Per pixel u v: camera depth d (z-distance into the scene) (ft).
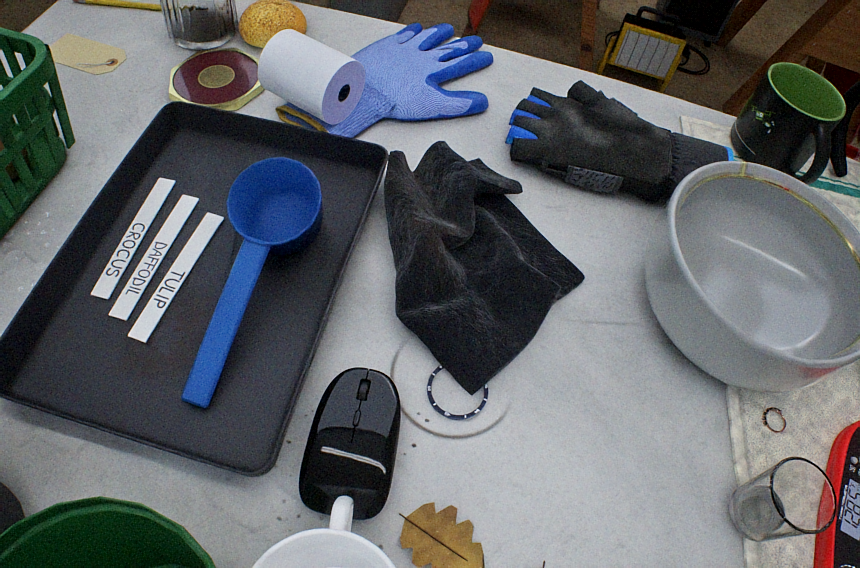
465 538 1.215
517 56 2.152
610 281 1.639
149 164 1.619
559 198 1.783
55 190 1.568
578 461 1.347
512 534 1.240
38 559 0.842
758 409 1.461
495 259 1.552
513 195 1.765
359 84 1.744
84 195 1.571
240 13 2.105
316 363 1.397
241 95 1.821
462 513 1.252
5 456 1.173
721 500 1.333
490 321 1.486
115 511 0.843
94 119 1.731
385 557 0.904
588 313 1.572
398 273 1.491
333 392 1.298
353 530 1.204
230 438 1.263
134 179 1.566
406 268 1.455
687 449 1.395
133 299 1.399
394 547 1.196
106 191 1.464
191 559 1.029
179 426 1.260
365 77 1.872
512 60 2.134
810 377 1.269
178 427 1.258
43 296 1.304
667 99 2.140
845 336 1.408
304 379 1.294
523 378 1.446
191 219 1.561
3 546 0.779
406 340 1.461
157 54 1.929
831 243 1.532
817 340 1.485
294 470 1.255
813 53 5.093
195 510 1.179
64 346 1.318
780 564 1.249
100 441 1.224
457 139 1.864
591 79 2.137
